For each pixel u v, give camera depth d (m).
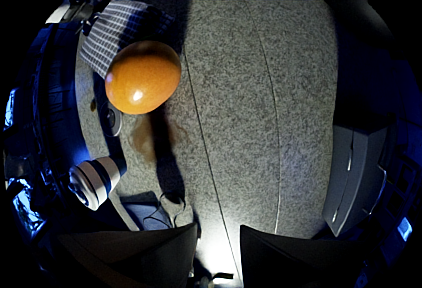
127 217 0.329
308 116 0.184
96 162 0.175
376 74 0.104
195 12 0.139
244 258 0.057
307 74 0.160
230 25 0.147
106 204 1.749
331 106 0.170
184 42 0.164
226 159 0.225
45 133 0.942
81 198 0.131
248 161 0.222
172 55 0.117
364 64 0.111
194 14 0.141
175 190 0.260
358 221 0.148
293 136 0.199
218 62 0.173
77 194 0.136
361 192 0.123
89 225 1.872
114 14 0.084
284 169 0.220
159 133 0.220
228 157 0.223
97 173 0.160
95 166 0.163
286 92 0.177
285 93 0.177
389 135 0.080
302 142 0.200
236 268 0.379
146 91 0.115
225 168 0.231
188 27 0.152
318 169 0.213
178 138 0.221
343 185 0.163
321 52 0.138
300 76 0.163
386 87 0.100
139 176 0.260
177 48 0.168
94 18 0.094
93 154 0.261
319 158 0.205
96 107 0.215
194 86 0.189
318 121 0.184
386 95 0.109
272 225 0.272
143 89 0.111
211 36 0.157
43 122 1.194
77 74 0.184
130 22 0.100
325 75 0.153
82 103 0.214
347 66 0.131
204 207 0.267
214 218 0.277
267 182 0.232
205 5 0.132
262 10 0.126
